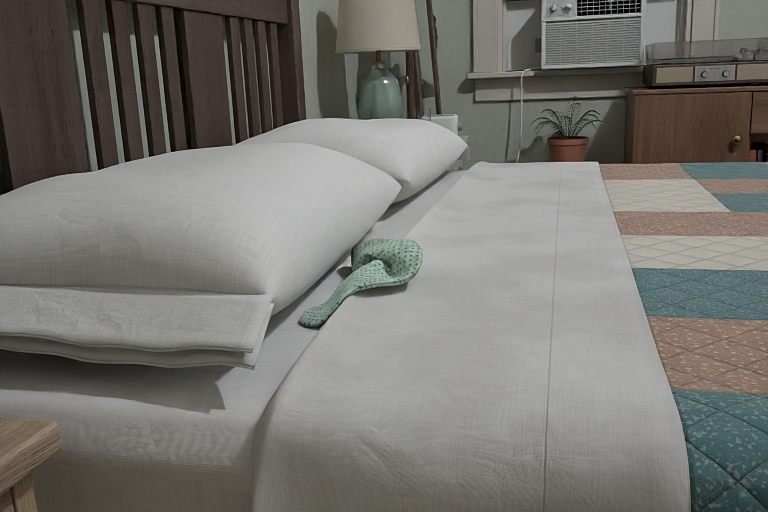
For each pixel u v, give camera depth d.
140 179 0.805
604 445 0.487
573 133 3.027
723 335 0.675
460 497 0.489
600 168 1.785
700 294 0.797
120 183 0.795
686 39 3.062
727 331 0.685
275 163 0.884
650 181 1.573
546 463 0.486
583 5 3.118
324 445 0.525
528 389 0.550
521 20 3.291
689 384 0.570
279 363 0.675
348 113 2.771
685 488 0.463
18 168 1.028
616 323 0.695
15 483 0.451
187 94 1.504
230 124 1.676
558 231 1.095
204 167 0.854
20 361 0.708
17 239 0.706
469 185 1.539
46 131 1.082
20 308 0.670
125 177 0.846
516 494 0.483
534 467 0.486
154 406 0.598
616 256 0.939
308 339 0.734
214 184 0.760
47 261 0.690
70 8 1.211
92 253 0.681
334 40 2.588
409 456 0.505
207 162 0.899
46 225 0.712
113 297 0.665
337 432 0.527
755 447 0.478
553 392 0.544
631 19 2.979
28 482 0.489
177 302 0.645
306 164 0.923
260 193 0.753
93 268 0.677
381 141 1.361
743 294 0.791
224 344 0.594
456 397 0.543
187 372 0.663
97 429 0.591
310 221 0.786
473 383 0.564
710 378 0.582
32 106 1.052
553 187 1.497
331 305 0.781
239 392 0.615
